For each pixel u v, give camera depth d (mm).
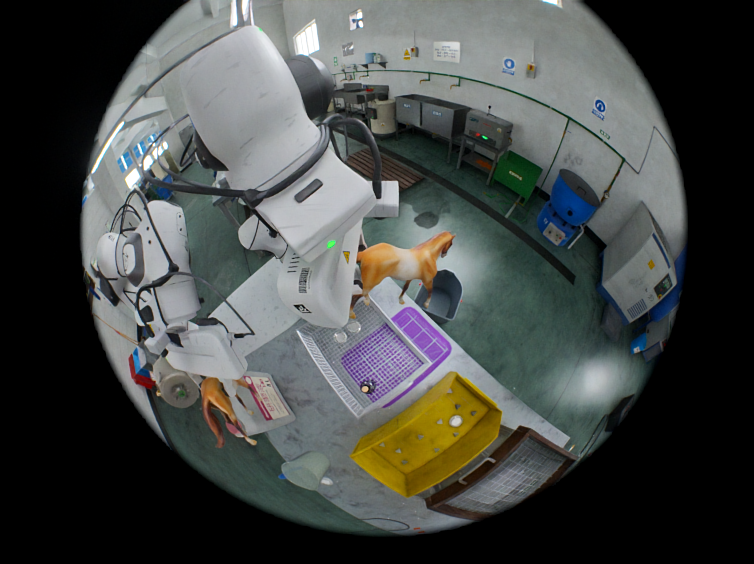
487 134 1897
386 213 163
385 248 266
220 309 694
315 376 451
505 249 1666
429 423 338
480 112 1950
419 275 294
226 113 70
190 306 151
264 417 238
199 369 127
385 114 3002
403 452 274
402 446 291
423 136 3395
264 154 101
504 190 2253
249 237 519
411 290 1497
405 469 225
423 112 2438
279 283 149
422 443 292
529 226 1827
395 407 386
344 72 3816
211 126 70
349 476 203
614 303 871
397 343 517
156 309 98
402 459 255
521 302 1302
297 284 142
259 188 112
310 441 292
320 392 416
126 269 74
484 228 1855
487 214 1982
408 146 3106
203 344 138
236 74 59
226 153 90
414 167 2642
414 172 2478
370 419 362
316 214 107
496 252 1655
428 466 214
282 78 85
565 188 1253
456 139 2797
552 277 1388
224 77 55
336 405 391
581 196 1100
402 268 267
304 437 299
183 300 141
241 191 110
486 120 1790
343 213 109
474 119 1910
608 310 918
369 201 119
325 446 285
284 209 112
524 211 1985
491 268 1553
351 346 519
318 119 4846
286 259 164
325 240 108
